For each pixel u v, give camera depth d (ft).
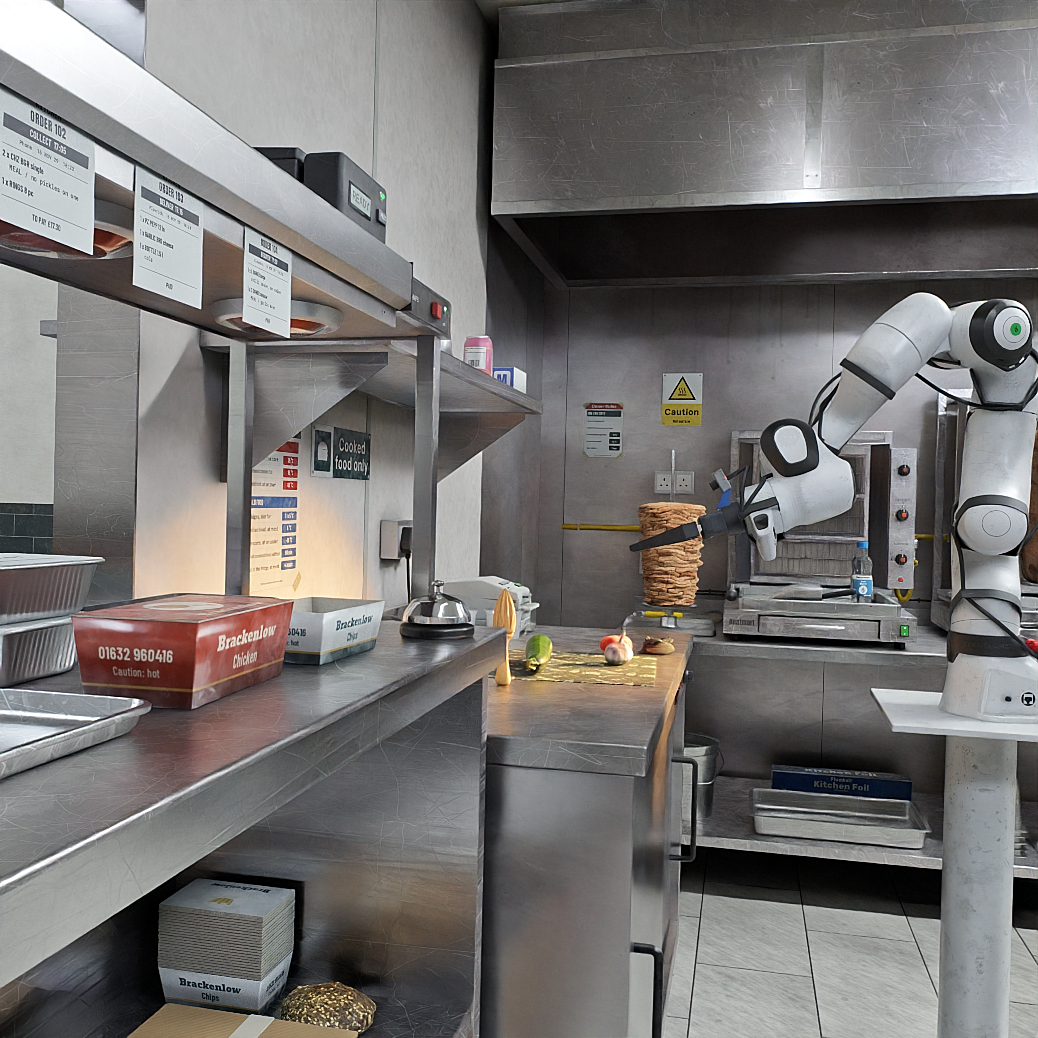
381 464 7.363
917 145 8.772
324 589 6.419
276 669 2.921
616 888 4.277
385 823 4.226
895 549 11.157
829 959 8.872
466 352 7.258
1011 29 8.590
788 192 8.997
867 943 9.219
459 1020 4.046
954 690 5.733
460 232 9.197
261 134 5.435
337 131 6.424
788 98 9.009
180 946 4.055
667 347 12.673
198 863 4.418
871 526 11.461
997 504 5.408
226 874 4.388
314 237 2.767
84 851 1.526
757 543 5.280
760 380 12.425
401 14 7.519
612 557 12.839
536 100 9.515
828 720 12.267
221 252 2.893
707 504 12.574
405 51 7.626
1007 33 8.609
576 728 4.556
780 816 10.808
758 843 9.998
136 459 4.388
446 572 9.054
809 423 5.950
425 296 3.934
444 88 8.607
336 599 3.601
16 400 14.757
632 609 12.786
